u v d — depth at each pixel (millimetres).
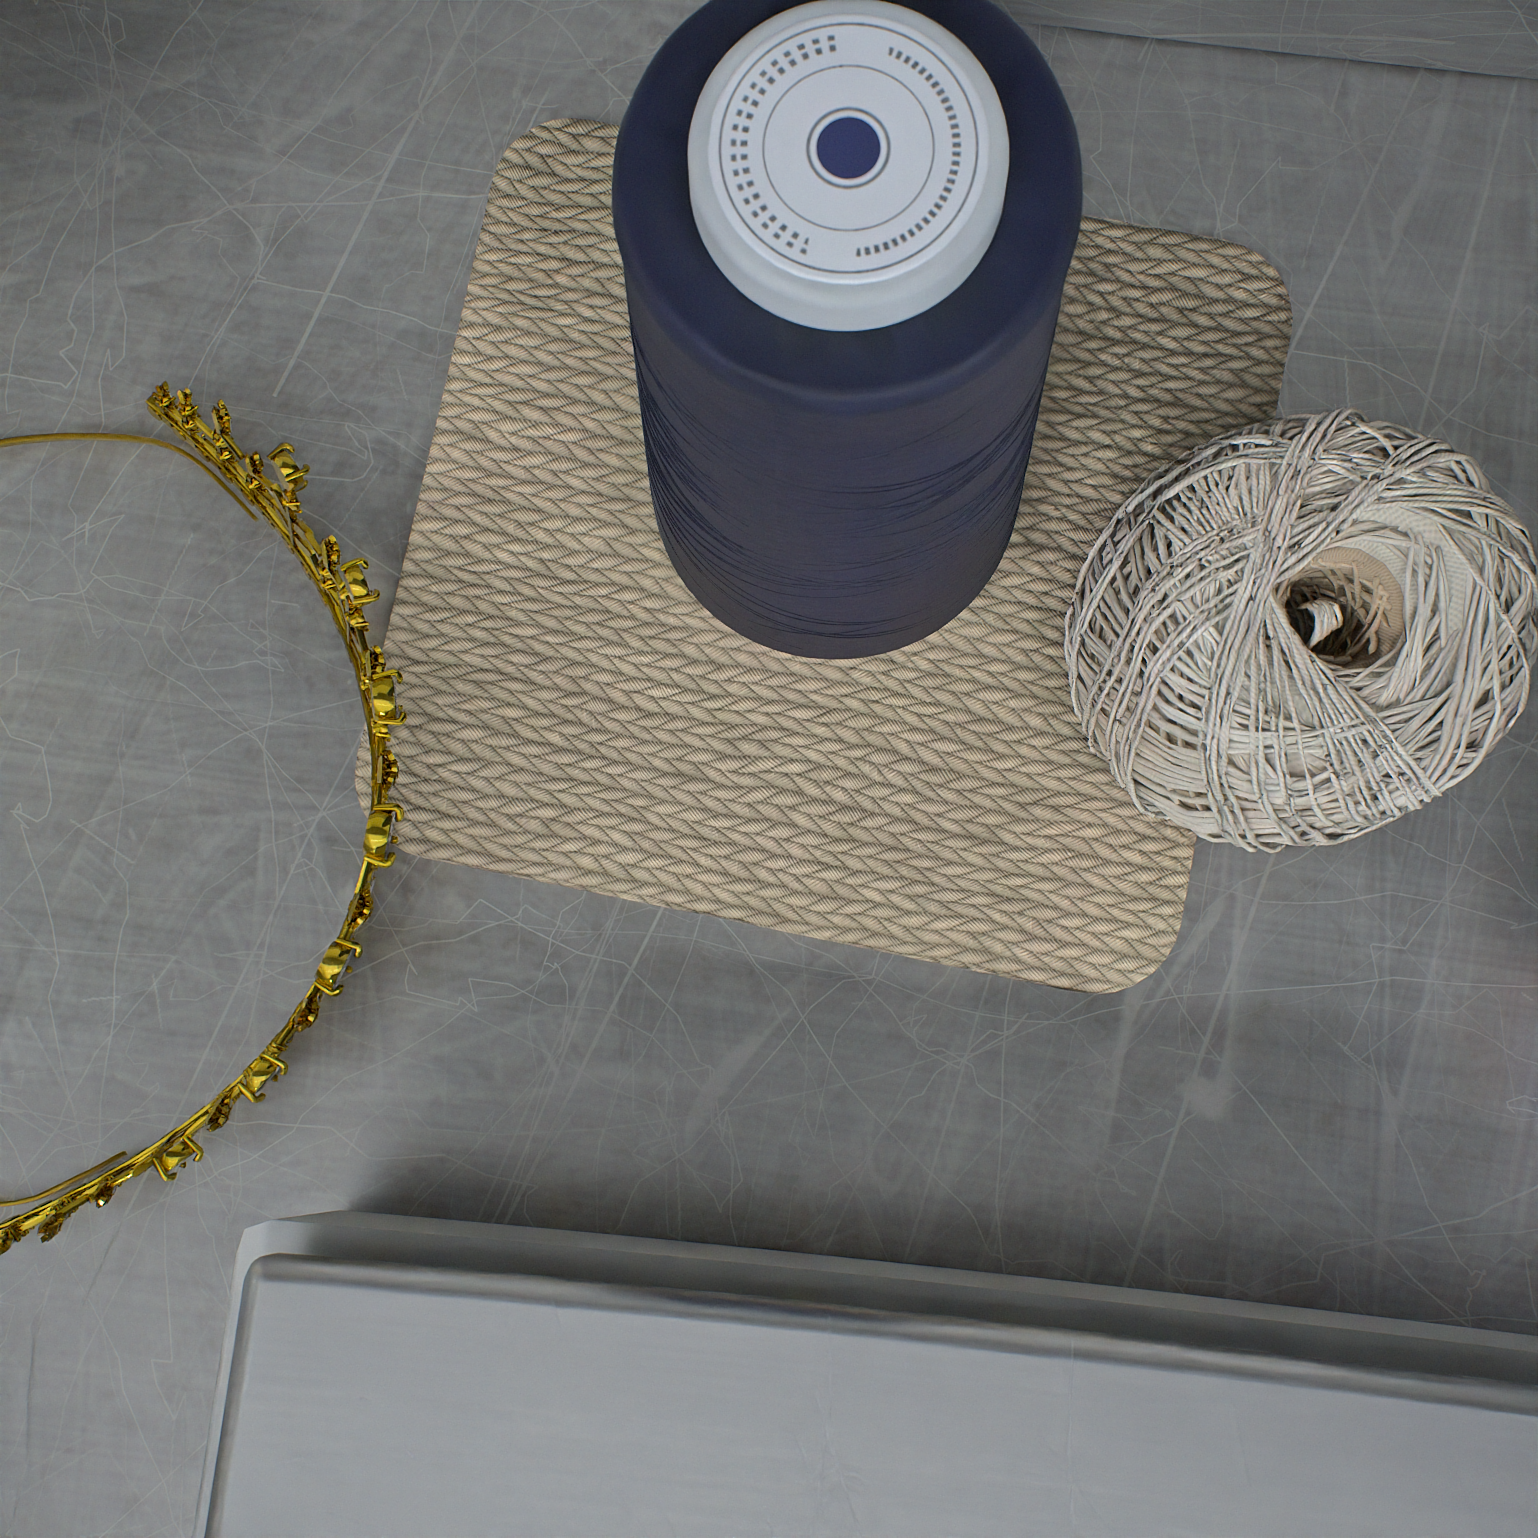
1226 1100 412
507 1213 410
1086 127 443
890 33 283
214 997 417
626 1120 413
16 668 428
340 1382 330
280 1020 416
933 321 285
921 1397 328
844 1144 411
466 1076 414
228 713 426
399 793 419
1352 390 433
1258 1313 359
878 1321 331
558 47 447
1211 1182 409
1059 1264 407
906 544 348
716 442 314
